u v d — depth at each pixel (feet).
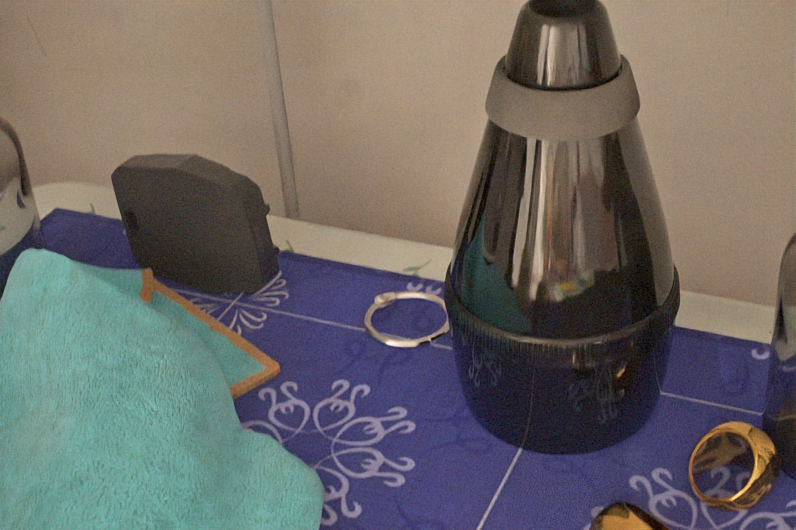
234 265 1.439
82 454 1.122
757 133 1.524
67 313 1.247
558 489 1.185
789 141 1.513
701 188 1.594
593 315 1.119
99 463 1.113
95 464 1.113
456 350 1.223
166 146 1.926
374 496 1.192
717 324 1.385
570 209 1.085
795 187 1.542
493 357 1.163
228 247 1.428
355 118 1.754
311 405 1.310
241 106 1.825
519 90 1.067
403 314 1.435
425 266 1.515
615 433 1.206
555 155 1.072
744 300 1.656
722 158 1.560
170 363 1.216
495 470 1.212
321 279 1.505
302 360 1.375
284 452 1.198
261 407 1.312
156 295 1.483
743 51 1.477
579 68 1.050
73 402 1.171
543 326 1.125
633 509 1.115
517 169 1.090
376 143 1.762
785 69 1.468
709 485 1.178
